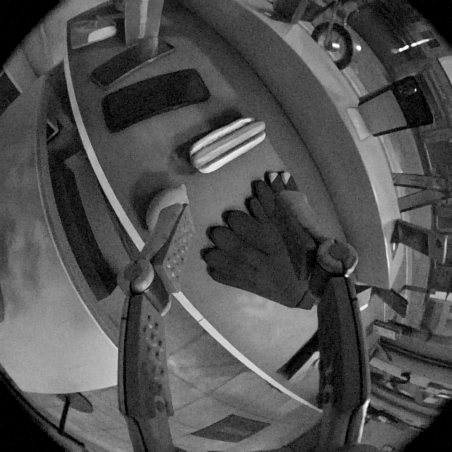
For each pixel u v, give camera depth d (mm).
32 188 121
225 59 254
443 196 622
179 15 206
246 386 899
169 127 224
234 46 254
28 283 113
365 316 441
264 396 962
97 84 170
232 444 861
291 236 55
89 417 393
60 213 327
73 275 160
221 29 230
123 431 491
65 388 103
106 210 467
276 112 293
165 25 199
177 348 748
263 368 287
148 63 198
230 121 259
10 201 98
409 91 104
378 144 265
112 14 129
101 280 377
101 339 158
